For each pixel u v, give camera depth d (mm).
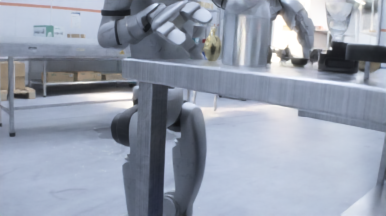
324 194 2234
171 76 516
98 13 6723
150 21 762
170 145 3210
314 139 3728
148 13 775
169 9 660
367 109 322
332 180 2498
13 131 3122
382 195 1668
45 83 5408
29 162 2492
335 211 1979
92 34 6716
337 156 3121
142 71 564
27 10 5741
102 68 7004
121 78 6622
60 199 1942
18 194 1944
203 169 1137
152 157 610
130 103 5333
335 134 4019
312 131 4118
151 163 611
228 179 2444
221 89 451
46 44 3216
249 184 2369
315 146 3440
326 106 352
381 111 312
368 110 321
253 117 4792
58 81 5753
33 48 3132
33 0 5780
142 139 613
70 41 3414
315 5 8599
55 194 2001
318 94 358
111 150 2944
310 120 4811
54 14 6103
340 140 3737
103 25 856
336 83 344
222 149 3178
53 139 3140
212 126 4094
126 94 6252
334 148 3395
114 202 1970
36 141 3034
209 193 2186
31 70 5988
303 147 3383
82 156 2732
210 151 3095
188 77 491
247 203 2064
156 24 652
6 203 1812
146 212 625
